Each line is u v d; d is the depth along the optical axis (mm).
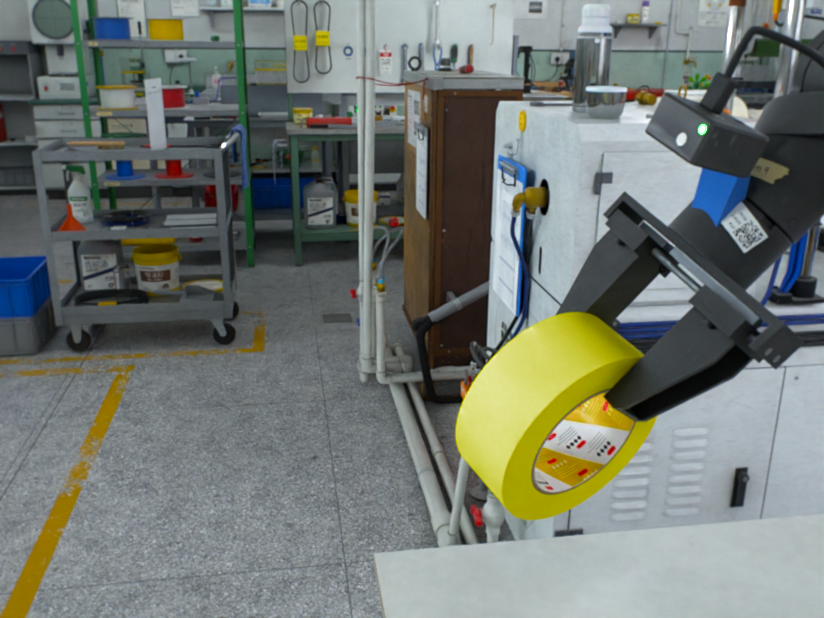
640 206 501
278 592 1977
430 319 2877
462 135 2863
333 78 4833
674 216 1507
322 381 3191
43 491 2404
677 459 1677
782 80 1633
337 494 2403
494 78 2820
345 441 2719
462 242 2988
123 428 2794
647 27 7548
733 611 848
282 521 2266
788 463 1731
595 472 508
